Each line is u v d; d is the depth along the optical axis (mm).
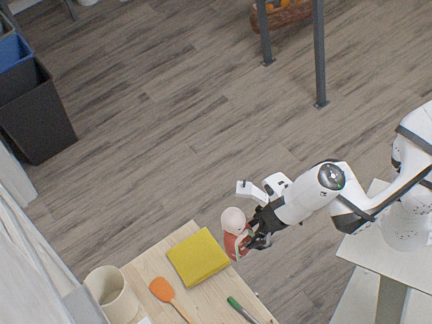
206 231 1764
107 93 3633
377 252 1828
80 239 2966
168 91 3552
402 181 1276
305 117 3232
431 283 1735
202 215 2934
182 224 2919
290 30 3720
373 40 3532
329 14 3755
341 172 1267
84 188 3176
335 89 3328
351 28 3634
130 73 3717
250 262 2721
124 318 1607
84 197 3136
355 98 3259
